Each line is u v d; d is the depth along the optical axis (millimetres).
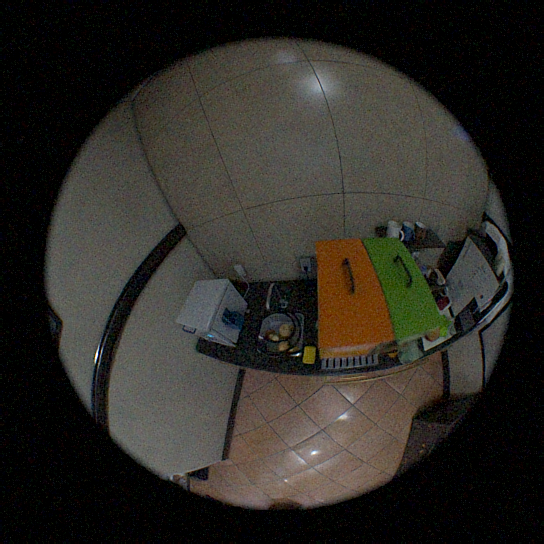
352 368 538
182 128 333
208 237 937
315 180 571
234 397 1172
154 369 496
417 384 678
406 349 506
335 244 448
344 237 785
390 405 692
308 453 563
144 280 576
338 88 158
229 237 917
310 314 899
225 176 597
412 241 524
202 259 1120
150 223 606
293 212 726
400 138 251
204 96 198
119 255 405
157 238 676
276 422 963
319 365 617
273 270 1108
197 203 728
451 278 470
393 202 533
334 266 384
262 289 1164
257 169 564
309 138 414
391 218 606
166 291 744
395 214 579
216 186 643
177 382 626
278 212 739
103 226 270
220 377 1092
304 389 1212
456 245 481
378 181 482
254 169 564
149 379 425
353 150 408
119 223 378
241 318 834
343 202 626
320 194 622
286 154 492
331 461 387
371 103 168
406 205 511
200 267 1093
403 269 300
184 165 524
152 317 604
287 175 574
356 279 333
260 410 1104
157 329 621
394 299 258
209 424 682
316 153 466
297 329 984
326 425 815
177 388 601
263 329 936
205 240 962
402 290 263
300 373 652
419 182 374
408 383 764
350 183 540
